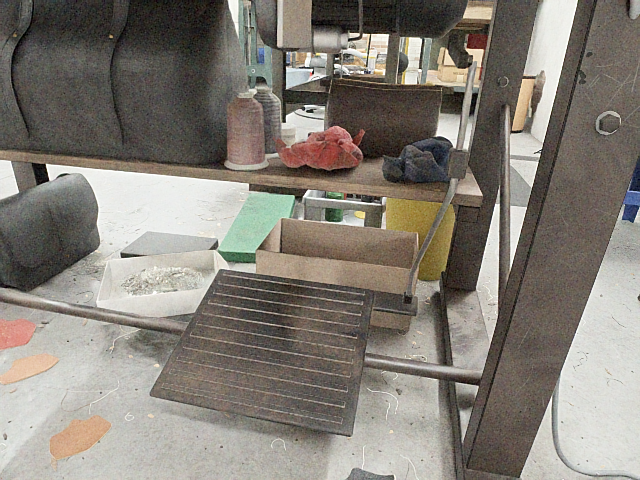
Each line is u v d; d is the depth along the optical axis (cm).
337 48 54.7
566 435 58.3
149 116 64.5
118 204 133.2
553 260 36.0
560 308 37.6
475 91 309.1
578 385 67.4
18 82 65.7
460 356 66.2
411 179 61.2
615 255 112.3
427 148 65.5
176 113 63.2
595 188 32.8
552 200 33.9
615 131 30.9
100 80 63.1
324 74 292.9
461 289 84.7
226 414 59.8
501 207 62.0
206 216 126.7
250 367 57.5
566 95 31.6
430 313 84.8
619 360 73.2
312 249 95.2
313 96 129.8
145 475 50.8
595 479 52.1
